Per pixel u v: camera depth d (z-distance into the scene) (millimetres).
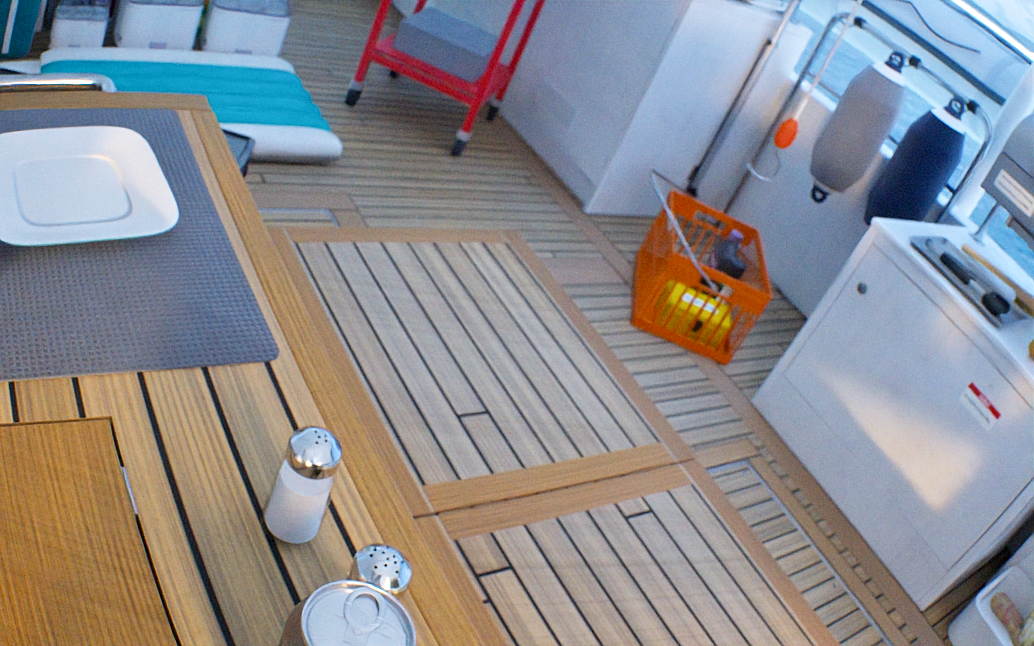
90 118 822
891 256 1950
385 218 2328
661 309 2347
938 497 1854
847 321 2059
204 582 491
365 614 395
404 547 577
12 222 642
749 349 2535
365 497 598
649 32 2545
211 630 467
